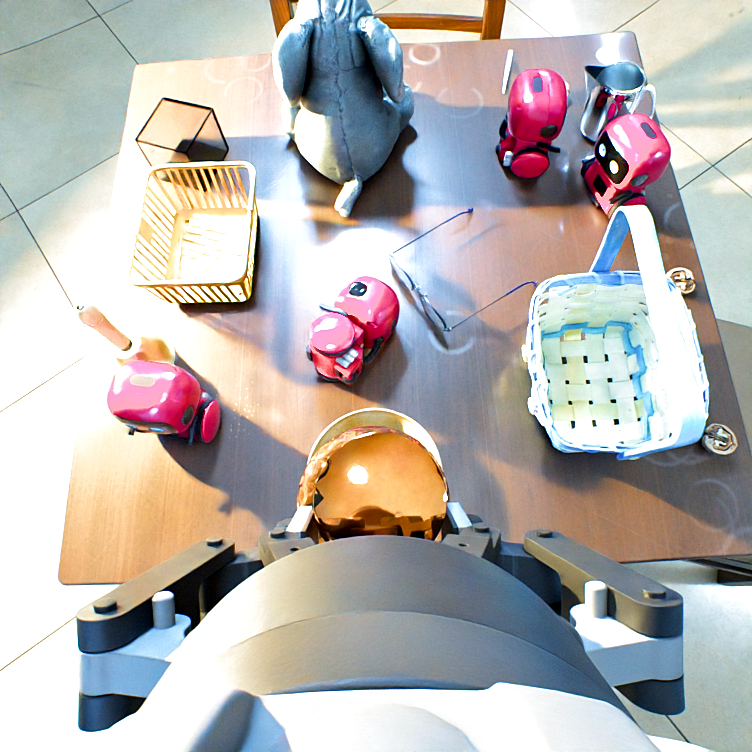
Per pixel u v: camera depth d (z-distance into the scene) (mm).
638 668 115
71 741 1192
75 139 1772
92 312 542
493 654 55
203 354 670
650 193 725
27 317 1553
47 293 1577
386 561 77
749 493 590
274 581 78
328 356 579
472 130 771
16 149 1765
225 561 161
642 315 595
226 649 61
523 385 641
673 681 116
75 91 1843
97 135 1773
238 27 1918
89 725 115
